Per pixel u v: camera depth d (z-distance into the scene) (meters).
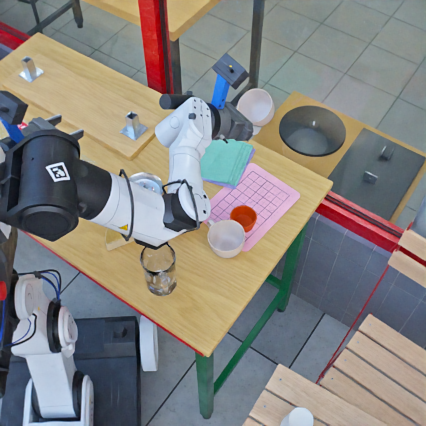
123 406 1.855
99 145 1.671
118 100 1.747
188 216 1.046
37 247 2.402
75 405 1.700
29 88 1.783
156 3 1.607
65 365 1.646
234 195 1.562
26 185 0.857
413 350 1.664
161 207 1.016
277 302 2.045
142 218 0.986
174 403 2.026
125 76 1.837
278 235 1.491
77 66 1.868
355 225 1.754
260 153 1.649
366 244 1.762
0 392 1.082
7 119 1.142
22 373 1.917
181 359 2.121
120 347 1.940
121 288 1.407
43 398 1.686
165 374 2.088
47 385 1.663
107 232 1.466
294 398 1.326
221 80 1.257
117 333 1.923
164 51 1.755
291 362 2.110
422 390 1.594
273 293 2.274
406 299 1.826
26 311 1.185
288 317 2.214
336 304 2.121
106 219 0.956
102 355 1.942
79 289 2.289
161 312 1.369
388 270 1.776
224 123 1.320
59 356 1.603
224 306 1.377
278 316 2.217
